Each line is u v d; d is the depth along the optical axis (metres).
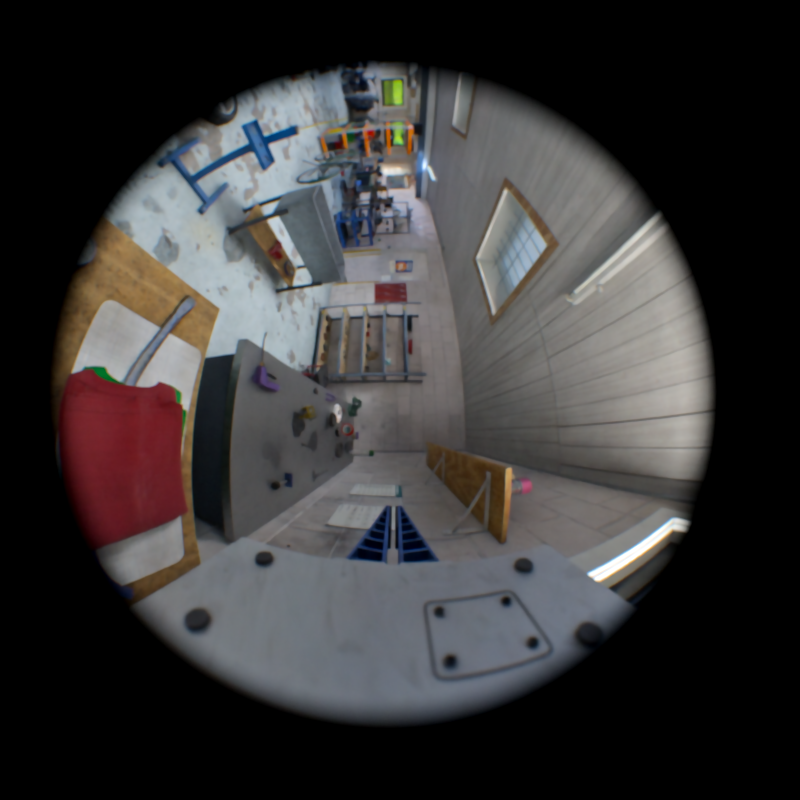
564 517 0.443
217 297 1.010
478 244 1.863
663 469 0.285
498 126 0.695
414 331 3.178
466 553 0.393
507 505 0.425
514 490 0.551
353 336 3.237
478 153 1.178
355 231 3.269
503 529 0.411
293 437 0.755
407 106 2.638
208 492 0.417
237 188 0.846
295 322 2.227
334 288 3.503
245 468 0.456
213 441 0.448
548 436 1.062
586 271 0.622
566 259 0.736
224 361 0.498
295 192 0.914
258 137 0.388
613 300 0.508
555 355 0.993
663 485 0.270
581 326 0.746
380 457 2.307
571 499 0.555
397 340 3.163
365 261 4.035
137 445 0.160
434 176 2.860
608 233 0.411
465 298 2.571
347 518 0.627
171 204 0.449
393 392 2.990
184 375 0.278
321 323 2.889
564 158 0.404
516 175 0.845
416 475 1.351
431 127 2.076
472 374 2.522
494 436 1.875
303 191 0.904
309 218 1.015
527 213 0.905
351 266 4.184
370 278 4.632
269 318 1.683
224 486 0.389
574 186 0.458
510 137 0.666
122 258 0.111
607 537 0.259
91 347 0.097
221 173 0.648
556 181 0.550
